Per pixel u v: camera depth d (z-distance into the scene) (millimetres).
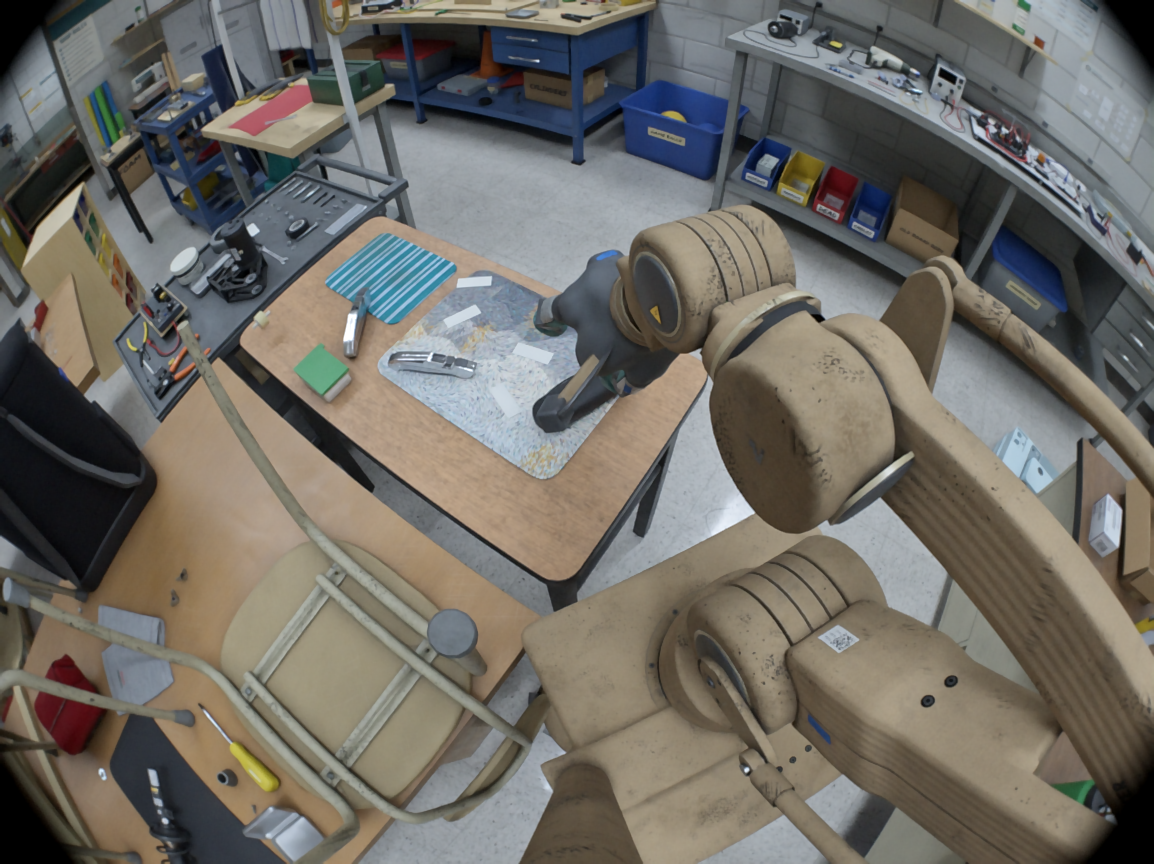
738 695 308
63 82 1730
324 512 784
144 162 2945
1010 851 97
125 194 2079
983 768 137
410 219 2037
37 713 392
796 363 204
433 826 1080
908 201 2028
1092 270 1378
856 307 2009
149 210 2733
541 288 995
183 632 658
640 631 527
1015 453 1411
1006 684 172
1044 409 1743
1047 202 1149
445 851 1038
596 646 521
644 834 408
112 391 1850
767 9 1854
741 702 305
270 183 1925
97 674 578
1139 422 1692
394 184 1218
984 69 1365
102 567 680
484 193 2397
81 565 626
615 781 436
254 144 1426
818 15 1711
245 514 778
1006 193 1300
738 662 299
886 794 205
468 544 1522
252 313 1017
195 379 943
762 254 254
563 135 2693
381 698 617
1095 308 1319
